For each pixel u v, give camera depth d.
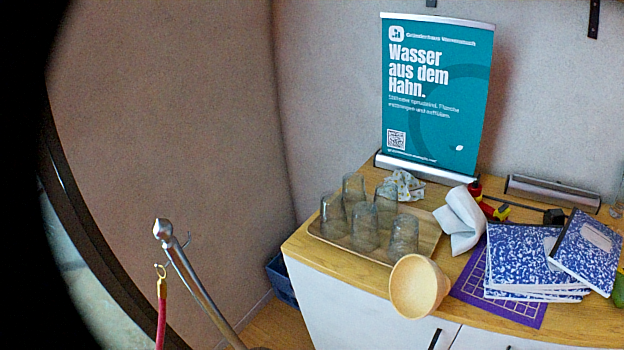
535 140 0.847
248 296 1.303
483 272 0.616
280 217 1.449
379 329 0.678
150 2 0.613
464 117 0.808
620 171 0.730
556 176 0.856
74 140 0.490
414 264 0.578
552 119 0.794
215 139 0.997
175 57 0.762
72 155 0.488
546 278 0.511
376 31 0.935
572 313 0.478
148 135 0.735
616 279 0.478
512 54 0.775
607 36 0.605
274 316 1.379
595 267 0.499
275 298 1.485
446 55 0.750
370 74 1.014
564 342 0.430
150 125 0.735
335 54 1.040
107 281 0.606
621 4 0.538
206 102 0.924
